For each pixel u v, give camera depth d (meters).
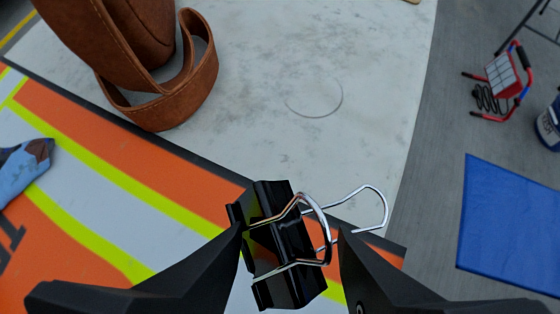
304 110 0.263
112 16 0.157
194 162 0.237
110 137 0.250
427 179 1.017
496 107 1.171
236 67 0.290
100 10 0.131
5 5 1.790
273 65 0.290
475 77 1.248
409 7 0.344
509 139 1.096
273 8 0.337
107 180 0.230
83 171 0.234
